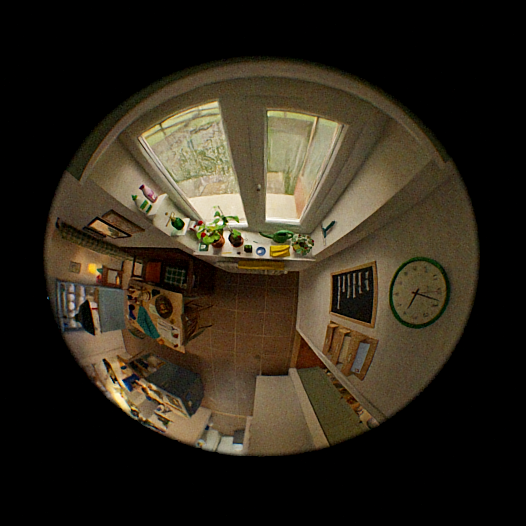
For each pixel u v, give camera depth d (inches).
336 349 19.12
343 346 18.53
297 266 61.49
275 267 46.14
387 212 11.14
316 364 54.17
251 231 44.23
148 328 35.85
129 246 38.84
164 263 59.24
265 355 58.82
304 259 41.01
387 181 7.84
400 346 5.57
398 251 11.37
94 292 32.61
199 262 56.05
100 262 45.96
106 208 9.13
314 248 39.19
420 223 6.30
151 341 56.05
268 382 41.37
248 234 43.90
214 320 66.28
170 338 36.15
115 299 53.99
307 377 41.32
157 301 38.87
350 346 15.19
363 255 21.25
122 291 65.95
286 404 21.10
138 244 35.10
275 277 74.32
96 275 39.48
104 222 12.63
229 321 66.33
